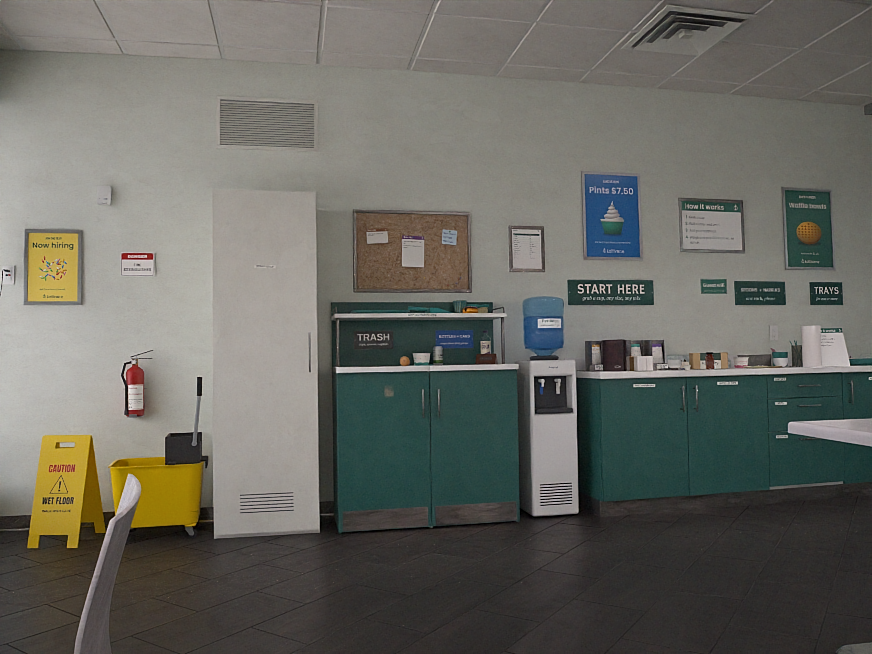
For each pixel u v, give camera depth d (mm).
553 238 4971
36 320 4269
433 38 4323
